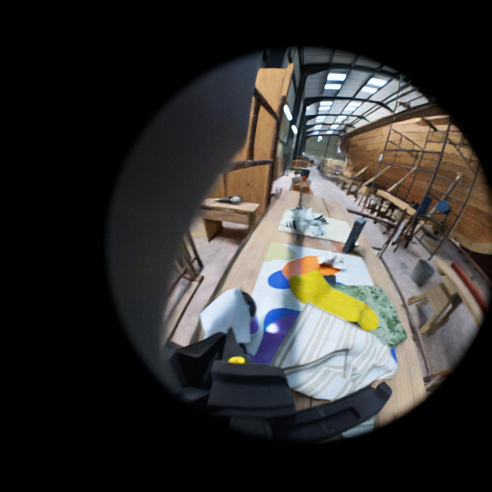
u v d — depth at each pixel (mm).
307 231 486
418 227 2288
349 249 417
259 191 1431
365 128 3517
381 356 160
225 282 254
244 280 271
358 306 254
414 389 96
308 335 199
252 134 384
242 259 319
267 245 385
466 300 332
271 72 574
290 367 136
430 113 960
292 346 179
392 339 192
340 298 271
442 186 2237
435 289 609
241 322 113
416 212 1408
